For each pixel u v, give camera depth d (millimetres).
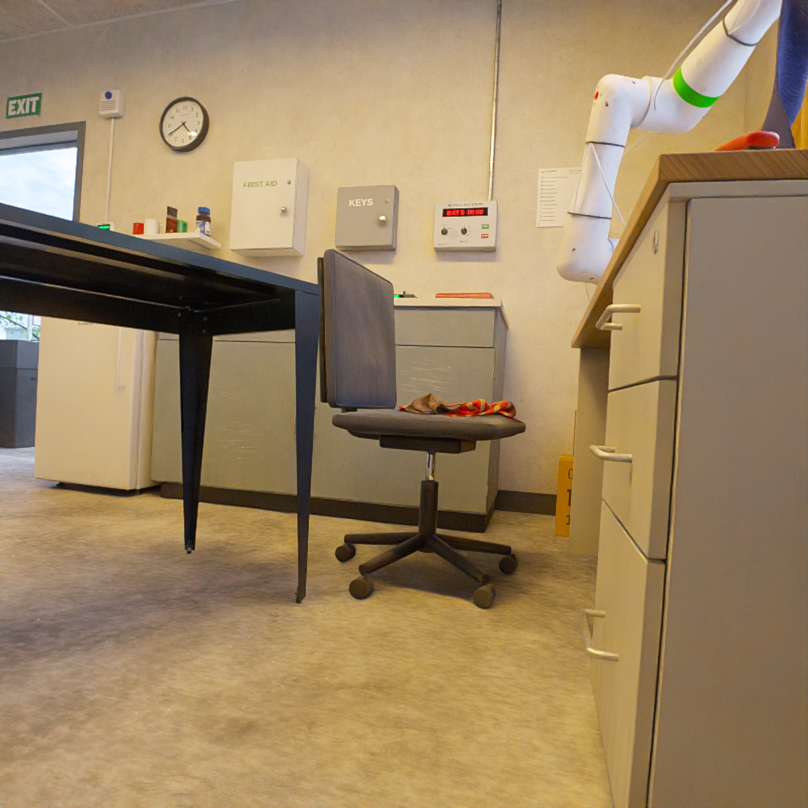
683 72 1269
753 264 480
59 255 1082
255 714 807
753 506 480
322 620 1174
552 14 2506
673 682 497
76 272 1183
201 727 766
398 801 643
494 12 2573
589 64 2466
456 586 1447
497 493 2566
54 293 1302
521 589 1448
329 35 2782
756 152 479
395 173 2695
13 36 3273
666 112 1327
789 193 473
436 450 1432
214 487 2366
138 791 630
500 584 1481
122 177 3097
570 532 1835
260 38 2880
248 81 2897
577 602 1367
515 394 2552
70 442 2427
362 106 2737
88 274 1203
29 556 1480
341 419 1375
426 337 2073
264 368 2241
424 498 1511
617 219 2439
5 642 975
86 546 1611
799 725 470
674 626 497
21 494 2306
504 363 2537
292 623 1149
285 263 2841
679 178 495
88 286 1363
